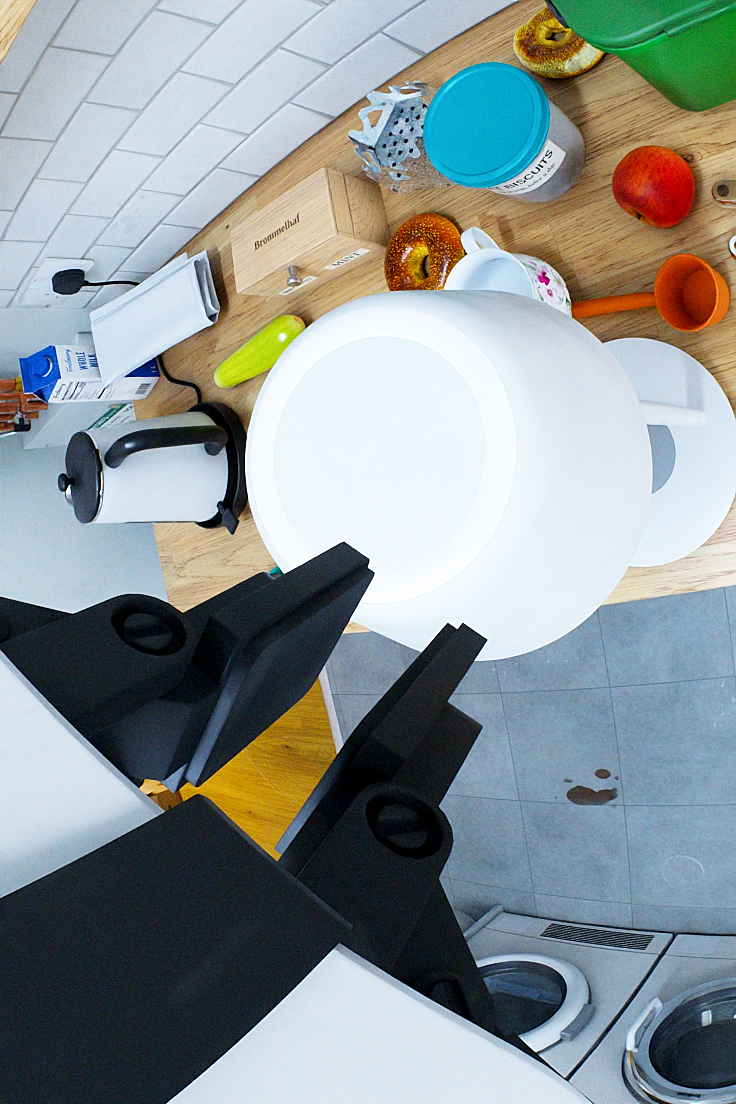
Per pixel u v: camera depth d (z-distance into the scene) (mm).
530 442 230
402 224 639
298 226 652
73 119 566
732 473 460
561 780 1653
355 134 623
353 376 260
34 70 461
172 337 878
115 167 689
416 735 76
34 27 398
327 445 265
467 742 93
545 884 1714
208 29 490
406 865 61
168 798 3172
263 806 2673
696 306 468
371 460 256
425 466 246
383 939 52
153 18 449
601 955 1420
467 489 239
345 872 57
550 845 1693
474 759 1854
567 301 519
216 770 95
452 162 500
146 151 676
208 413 905
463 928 1862
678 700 1406
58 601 1575
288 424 274
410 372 248
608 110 484
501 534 234
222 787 2893
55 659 63
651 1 285
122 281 977
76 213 762
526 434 230
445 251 606
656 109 452
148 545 1795
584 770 1601
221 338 914
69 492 857
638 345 500
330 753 2302
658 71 358
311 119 699
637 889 1500
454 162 499
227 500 900
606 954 1416
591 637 1558
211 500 881
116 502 788
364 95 667
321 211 627
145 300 887
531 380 235
